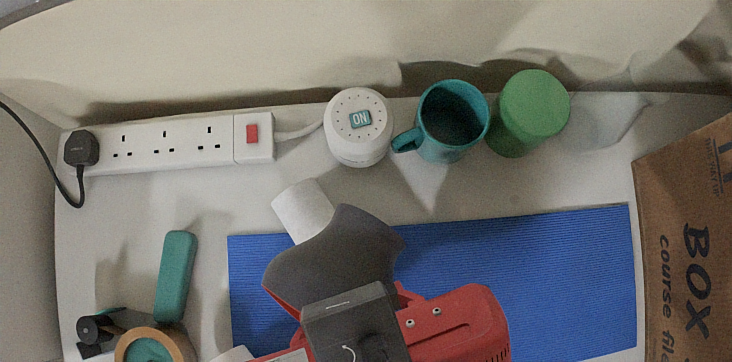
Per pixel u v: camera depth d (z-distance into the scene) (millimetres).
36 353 529
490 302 321
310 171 604
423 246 581
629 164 607
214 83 597
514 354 553
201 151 579
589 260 576
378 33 502
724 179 391
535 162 607
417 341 314
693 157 452
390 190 600
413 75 624
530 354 553
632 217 592
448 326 318
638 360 551
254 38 490
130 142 581
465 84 527
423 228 585
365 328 211
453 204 596
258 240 582
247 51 518
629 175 604
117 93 587
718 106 628
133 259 581
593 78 652
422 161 607
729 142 377
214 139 582
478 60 584
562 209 595
